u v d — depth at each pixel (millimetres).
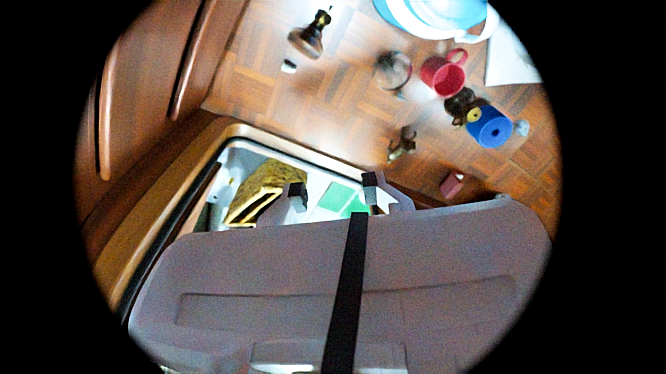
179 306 92
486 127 553
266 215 134
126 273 283
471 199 843
